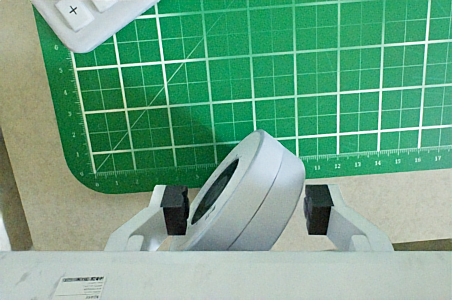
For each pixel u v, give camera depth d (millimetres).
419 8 197
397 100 211
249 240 145
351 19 198
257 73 205
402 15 198
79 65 201
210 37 199
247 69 204
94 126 211
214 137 215
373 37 201
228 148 217
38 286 110
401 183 229
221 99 208
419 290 105
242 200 143
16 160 218
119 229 139
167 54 200
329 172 222
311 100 210
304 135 215
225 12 195
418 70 206
